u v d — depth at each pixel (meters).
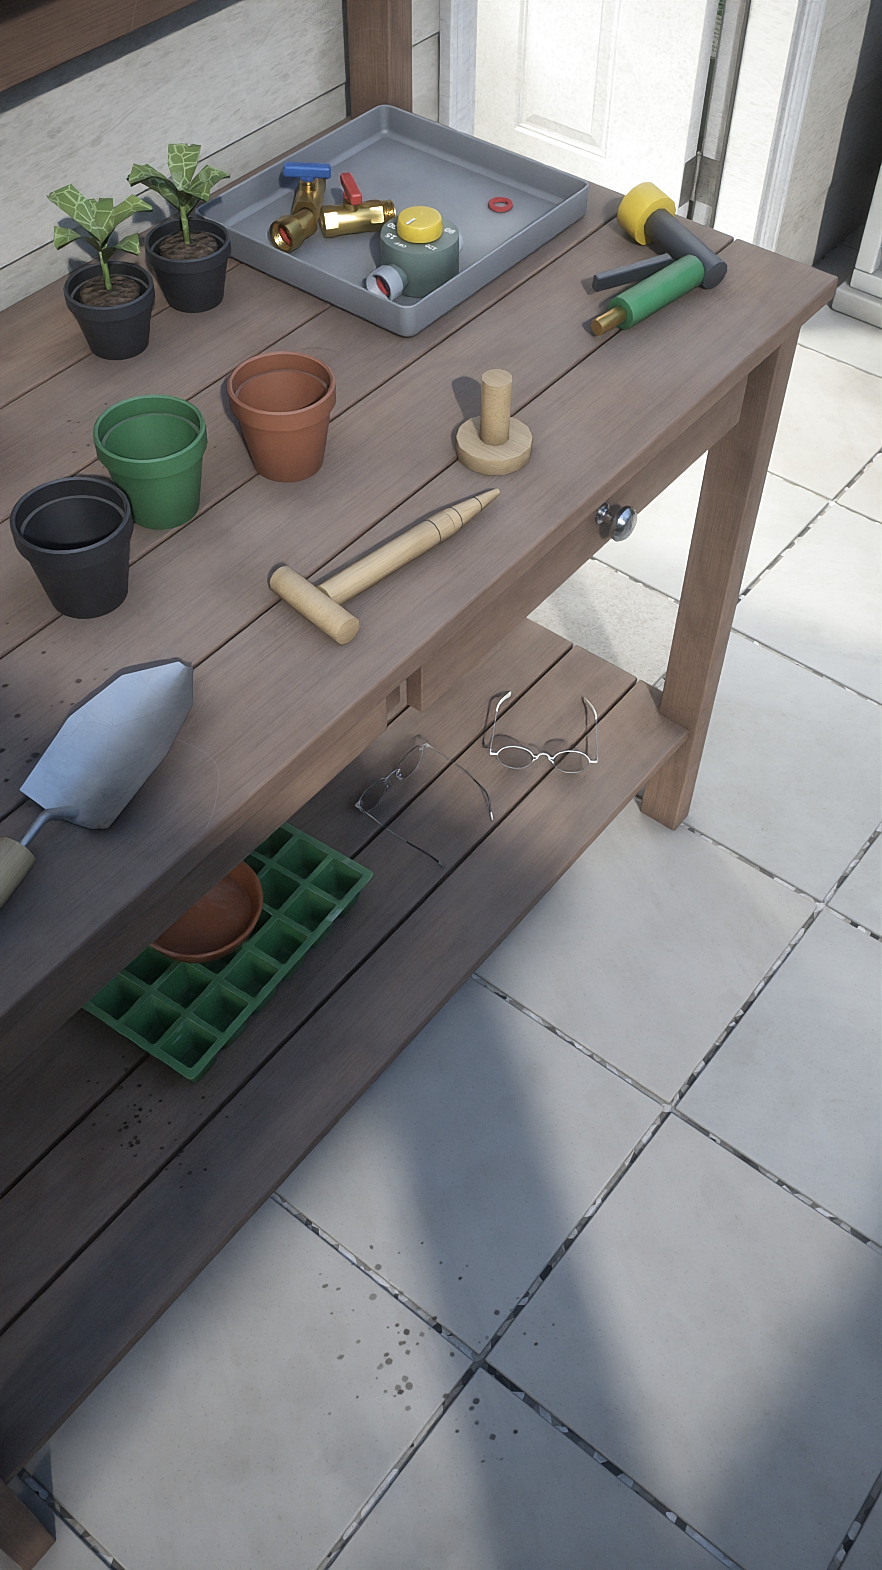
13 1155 1.499
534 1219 1.681
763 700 2.216
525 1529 1.470
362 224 1.426
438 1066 1.807
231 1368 1.570
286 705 1.035
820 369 2.778
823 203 2.908
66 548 1.106
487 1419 1.538
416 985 1.635
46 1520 1.471
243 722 1.024
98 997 1.576
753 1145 1.743
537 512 1.174
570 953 1.917
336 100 1.609
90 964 0.979
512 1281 1.634
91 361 1.304
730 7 2.465
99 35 1.258
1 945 0.901
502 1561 1.451
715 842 2.045
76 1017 1.604
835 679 2.247
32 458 1.214
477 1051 1.822
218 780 0.989
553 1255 1.655
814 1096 1.785
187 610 1.097
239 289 1.383
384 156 1.546
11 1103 1.537
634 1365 1.575
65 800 0.971
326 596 1.077
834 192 2.927
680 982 1.889
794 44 2.439
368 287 1.358
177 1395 1.551
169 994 1.598
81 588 1.058
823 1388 1.561
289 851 1.700
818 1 2.396
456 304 1.359
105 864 0.942
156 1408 1.542
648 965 1.906
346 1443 1.521
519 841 1.768
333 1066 1.568
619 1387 1.560
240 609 1.098
